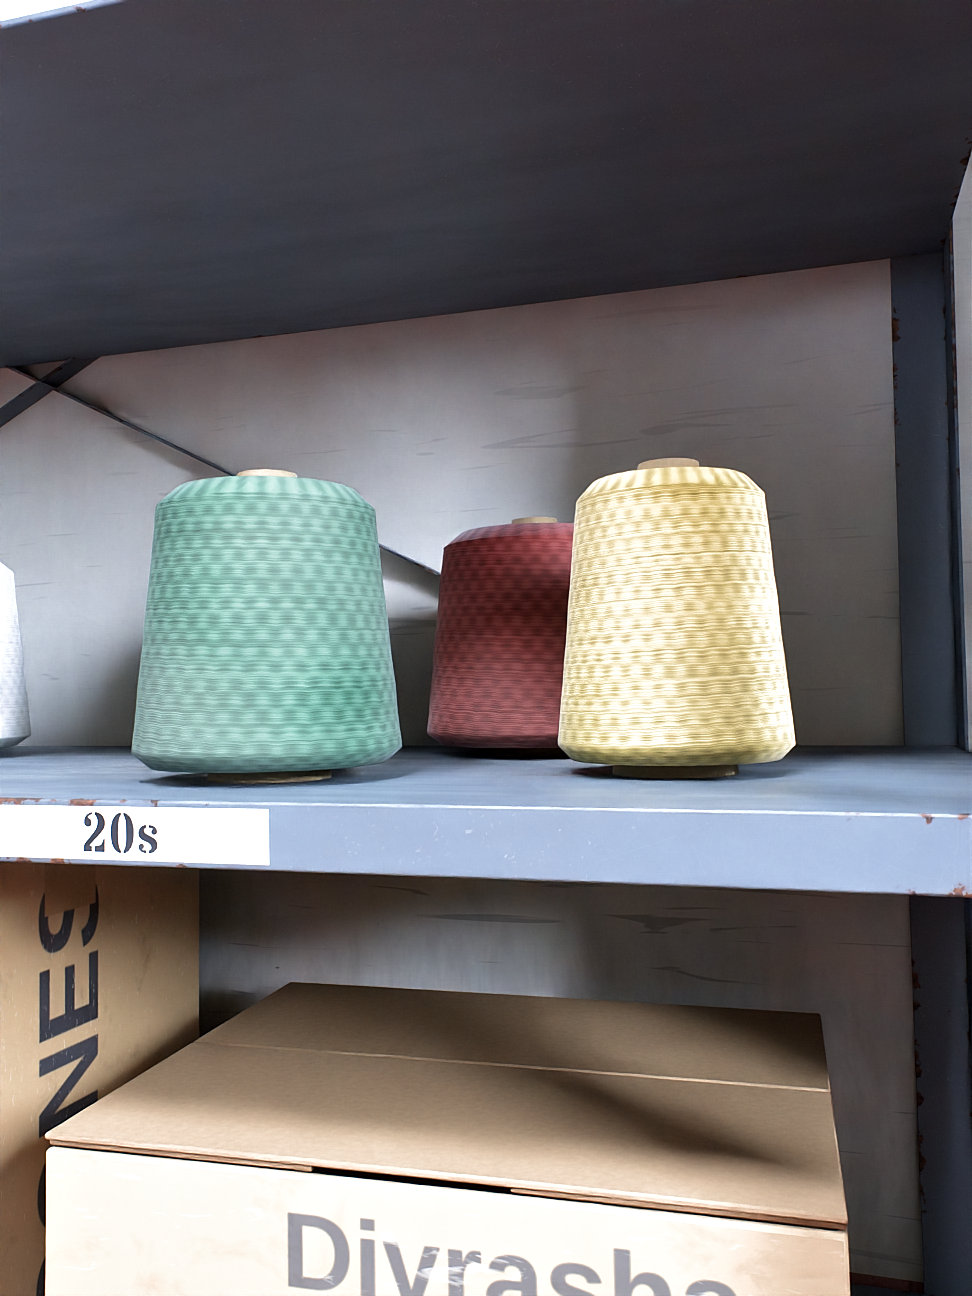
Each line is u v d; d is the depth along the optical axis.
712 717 0.539
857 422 0.857
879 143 0.660
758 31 0.545
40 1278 0.713
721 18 0.534
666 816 0.428
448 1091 0.625
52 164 0.669
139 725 0.575
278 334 0.990
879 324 0.855
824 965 0.853
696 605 0.546
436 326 0.964
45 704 1.073
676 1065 0.662
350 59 0.562
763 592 0.564
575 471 0.923
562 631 0.725
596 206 0.738
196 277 0.852
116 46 0.549
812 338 0.869
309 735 0.547
